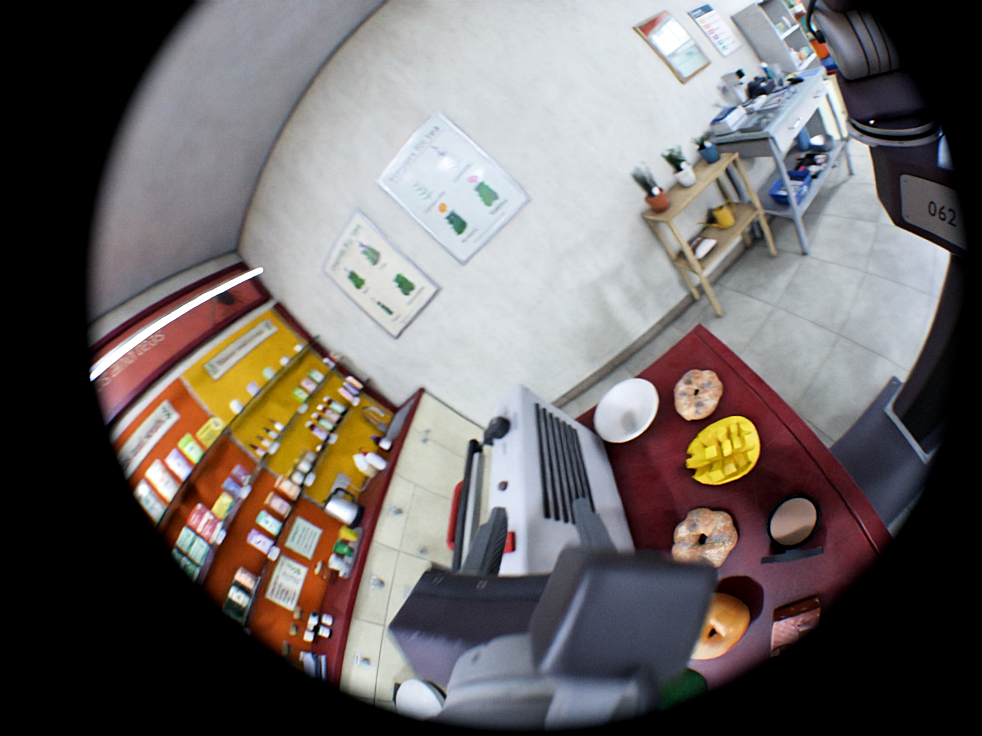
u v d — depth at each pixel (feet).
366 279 4.836
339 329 5.294
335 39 2.623
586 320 5.409
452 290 5.046
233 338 3.275
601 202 4.523
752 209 3.772
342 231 4.419
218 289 2.702
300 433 3.556
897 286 1.188
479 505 1.009
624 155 4.196
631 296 5.248
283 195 4.004
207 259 3.246
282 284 4.782
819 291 2.702
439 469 4.492
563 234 4.727
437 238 4.608
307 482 2.606
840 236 2.605
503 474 0.821
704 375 1.173
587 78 3.629
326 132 3.650
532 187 4.392
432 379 5.867
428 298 5.040
